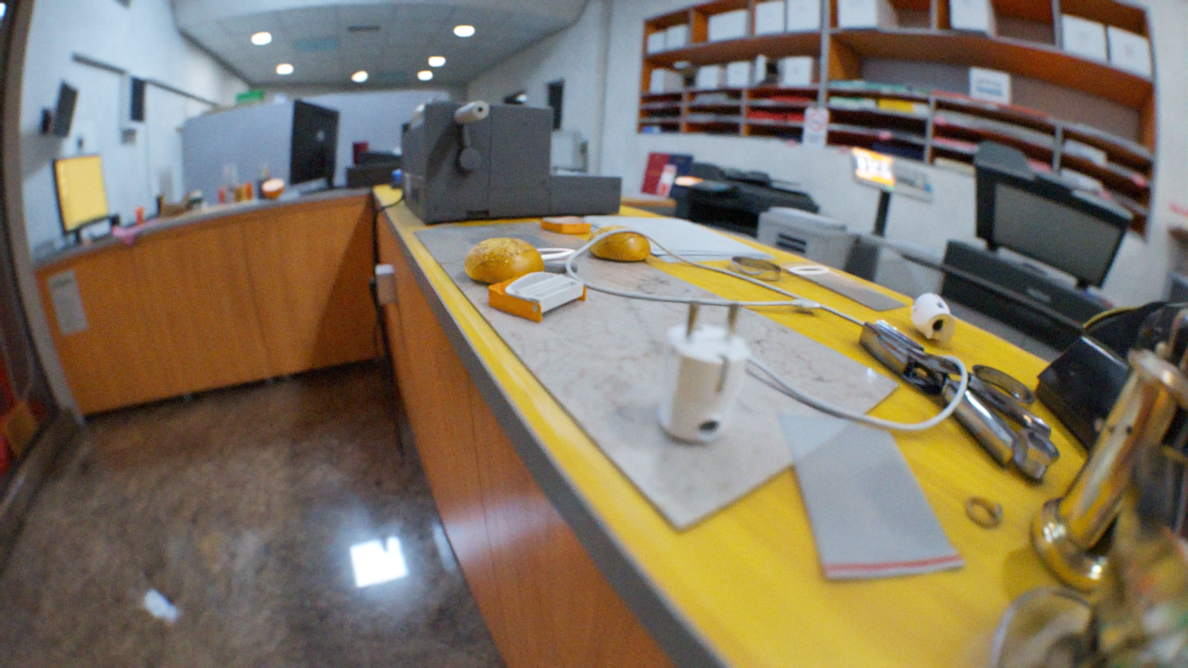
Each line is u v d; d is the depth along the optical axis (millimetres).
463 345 284
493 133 658
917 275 1723
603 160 4016
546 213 772
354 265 1719
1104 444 79
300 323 1670
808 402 215
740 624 102
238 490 1083
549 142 715
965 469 159
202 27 1941
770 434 190
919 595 100
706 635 100
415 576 964
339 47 3796
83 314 958
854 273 1675
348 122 2783
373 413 1624
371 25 3284
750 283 448
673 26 3100
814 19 1774
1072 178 876
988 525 122
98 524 682
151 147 1890
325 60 4258
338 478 1252
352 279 1738
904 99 1603
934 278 1640
